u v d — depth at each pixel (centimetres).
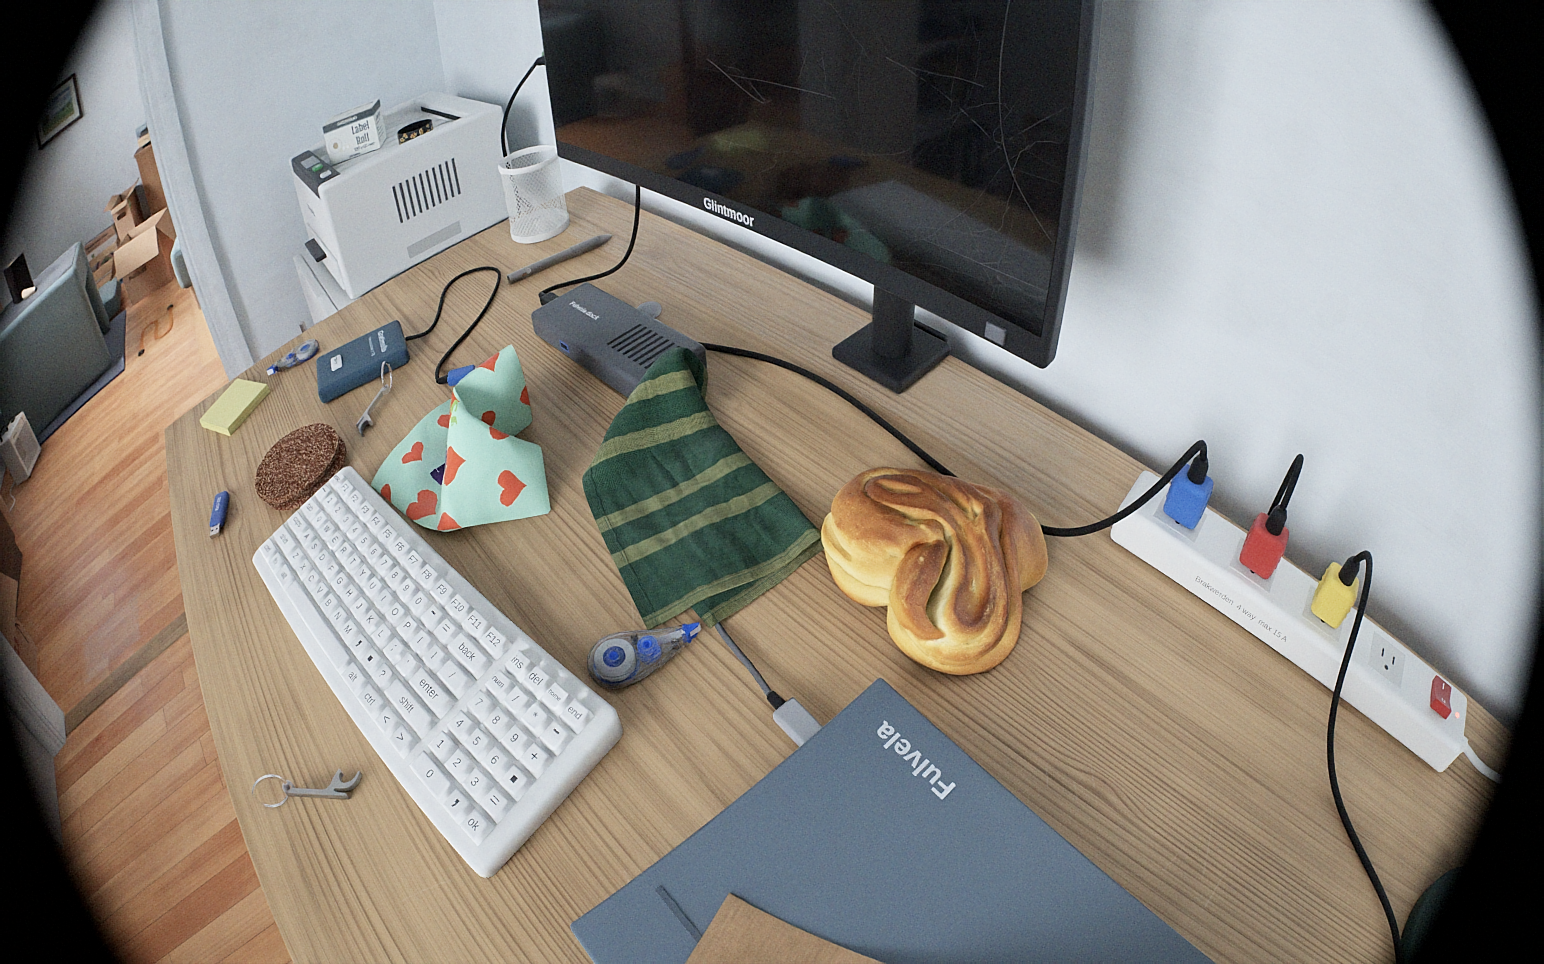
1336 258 38.1
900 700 39.9
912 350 65.6
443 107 110.4
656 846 36.4
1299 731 36.5
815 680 43.7
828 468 56.9
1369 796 31.6
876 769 37.0
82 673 120.8
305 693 42.6
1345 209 35.8
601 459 56.5
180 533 54.0
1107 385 60.2
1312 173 36.8
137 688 120.8
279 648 45.2
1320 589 38.1
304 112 113.7
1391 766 32.5
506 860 35.1
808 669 44.3
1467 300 29.5
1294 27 32.3
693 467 56.7
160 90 84.5
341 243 93.8
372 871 34.0
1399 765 32.3
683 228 88.5
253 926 87.5
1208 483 43.9
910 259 43.5
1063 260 35.7
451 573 48.0
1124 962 27.3
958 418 60.5
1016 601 43.7
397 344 70.3
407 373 69.7
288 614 45.9
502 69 113.9
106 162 313.6
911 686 43.0
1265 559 40.8
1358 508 43.8
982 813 34.6
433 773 37.0
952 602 42.0
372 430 63.3
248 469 60.3
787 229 50.5
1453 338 31.6
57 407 211.8
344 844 35.0
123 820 95.2
